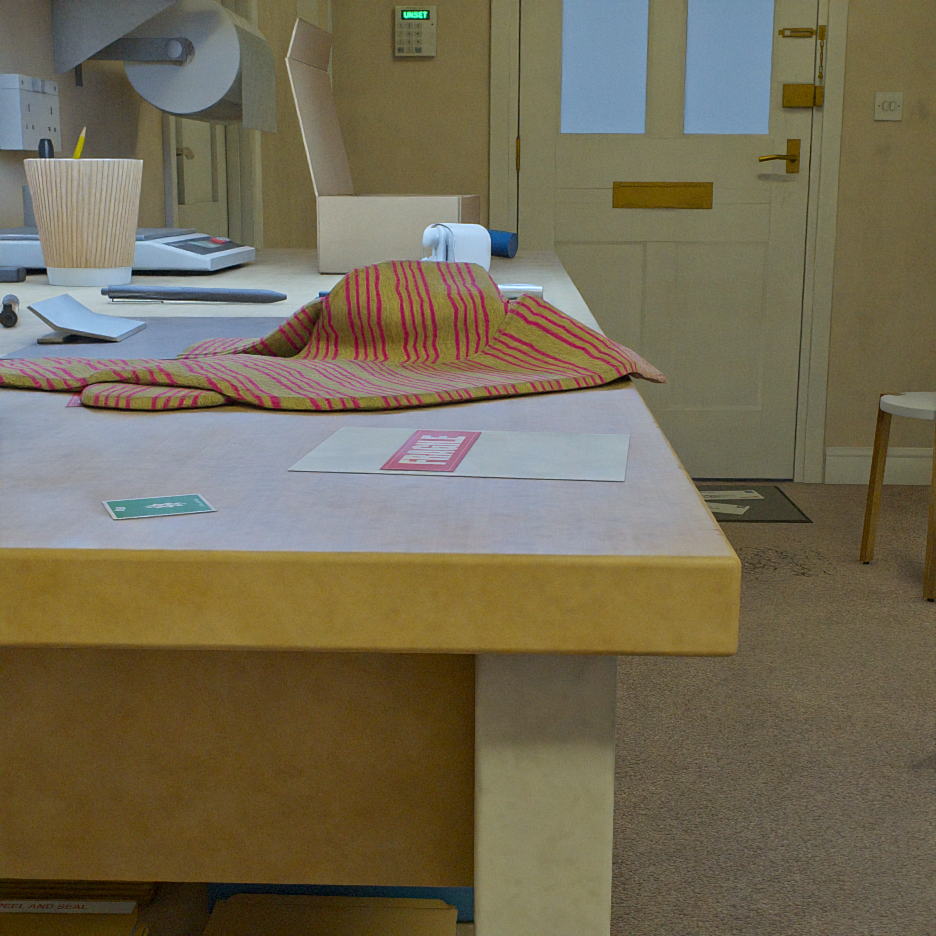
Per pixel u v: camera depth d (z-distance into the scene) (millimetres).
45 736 447
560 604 369
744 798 2264
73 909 1340
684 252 4493
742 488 4509
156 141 2417
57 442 519
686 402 4592
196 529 392
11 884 1431
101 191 1231
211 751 447
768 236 4469
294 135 3956
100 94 2085
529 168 4450
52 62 1865
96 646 376
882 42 4340
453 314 703
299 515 409
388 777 446
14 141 1655
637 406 607
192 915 1413
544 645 371
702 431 4603
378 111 4429
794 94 4359
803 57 4356
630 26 4369
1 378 650
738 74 4387
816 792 2287
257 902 1368
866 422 4580
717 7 4349
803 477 4611
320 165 1435
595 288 4522
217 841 453
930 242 4457
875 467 3569
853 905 1931
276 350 721
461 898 1392
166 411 589
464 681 439
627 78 4400
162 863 455
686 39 4369
